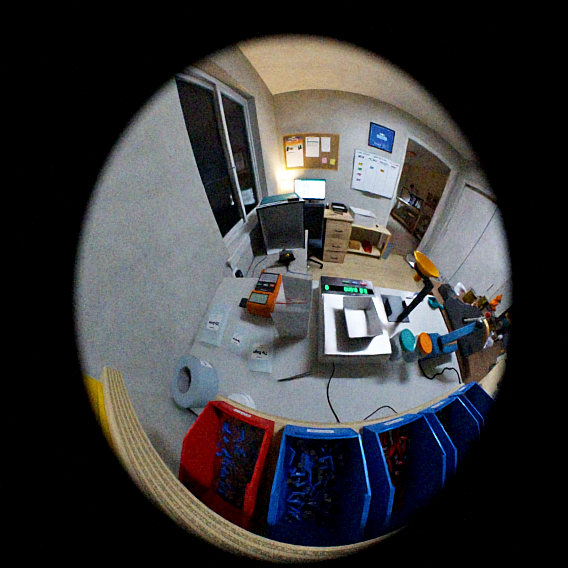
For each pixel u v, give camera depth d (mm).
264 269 915
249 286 561
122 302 117
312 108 688
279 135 1033
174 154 161
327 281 456
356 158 1092
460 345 210
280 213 1090
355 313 350
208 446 86
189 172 259
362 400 266
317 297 492
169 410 182
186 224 332
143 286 189
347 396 283
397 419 93
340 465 77
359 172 1235
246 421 105
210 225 474
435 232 1260
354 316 344
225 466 81
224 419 125
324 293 426
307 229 1298
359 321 333
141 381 147
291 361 363
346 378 313
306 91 503
